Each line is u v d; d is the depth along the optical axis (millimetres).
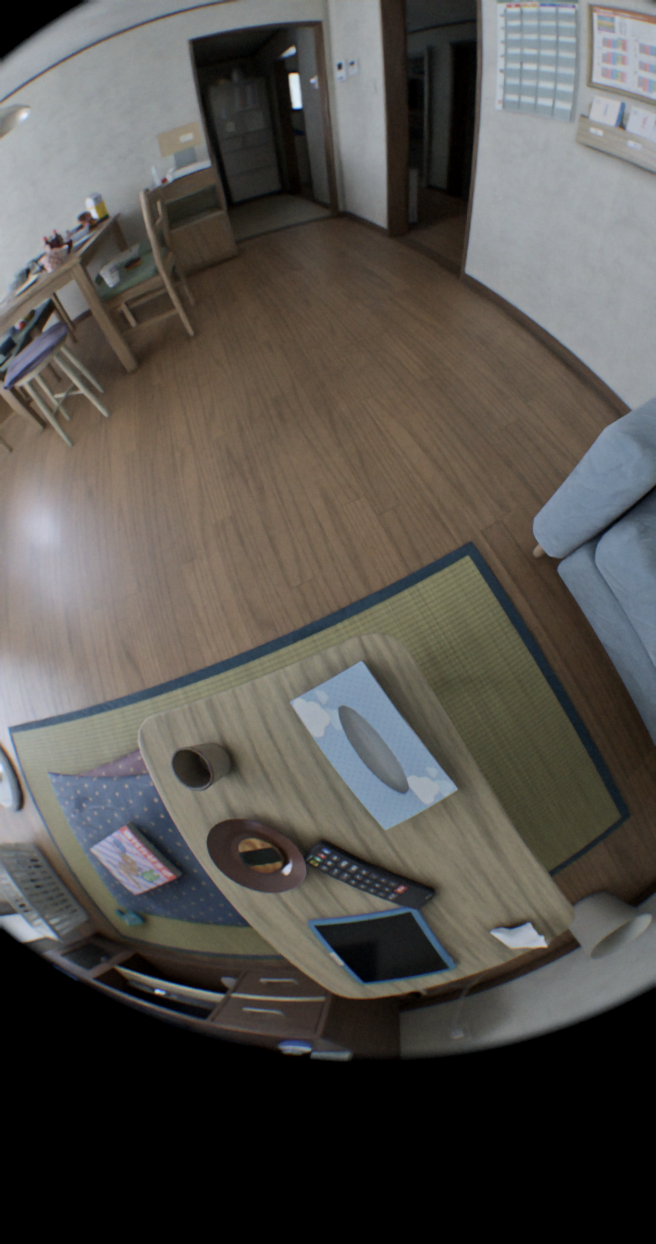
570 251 953
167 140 1120
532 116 610
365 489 1015
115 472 1093
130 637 802
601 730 632
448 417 1137
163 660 775
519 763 620
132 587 878
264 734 405
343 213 2302
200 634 817
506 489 998
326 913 231
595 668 722
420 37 1095
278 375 1275
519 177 899
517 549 906
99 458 1134
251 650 794
